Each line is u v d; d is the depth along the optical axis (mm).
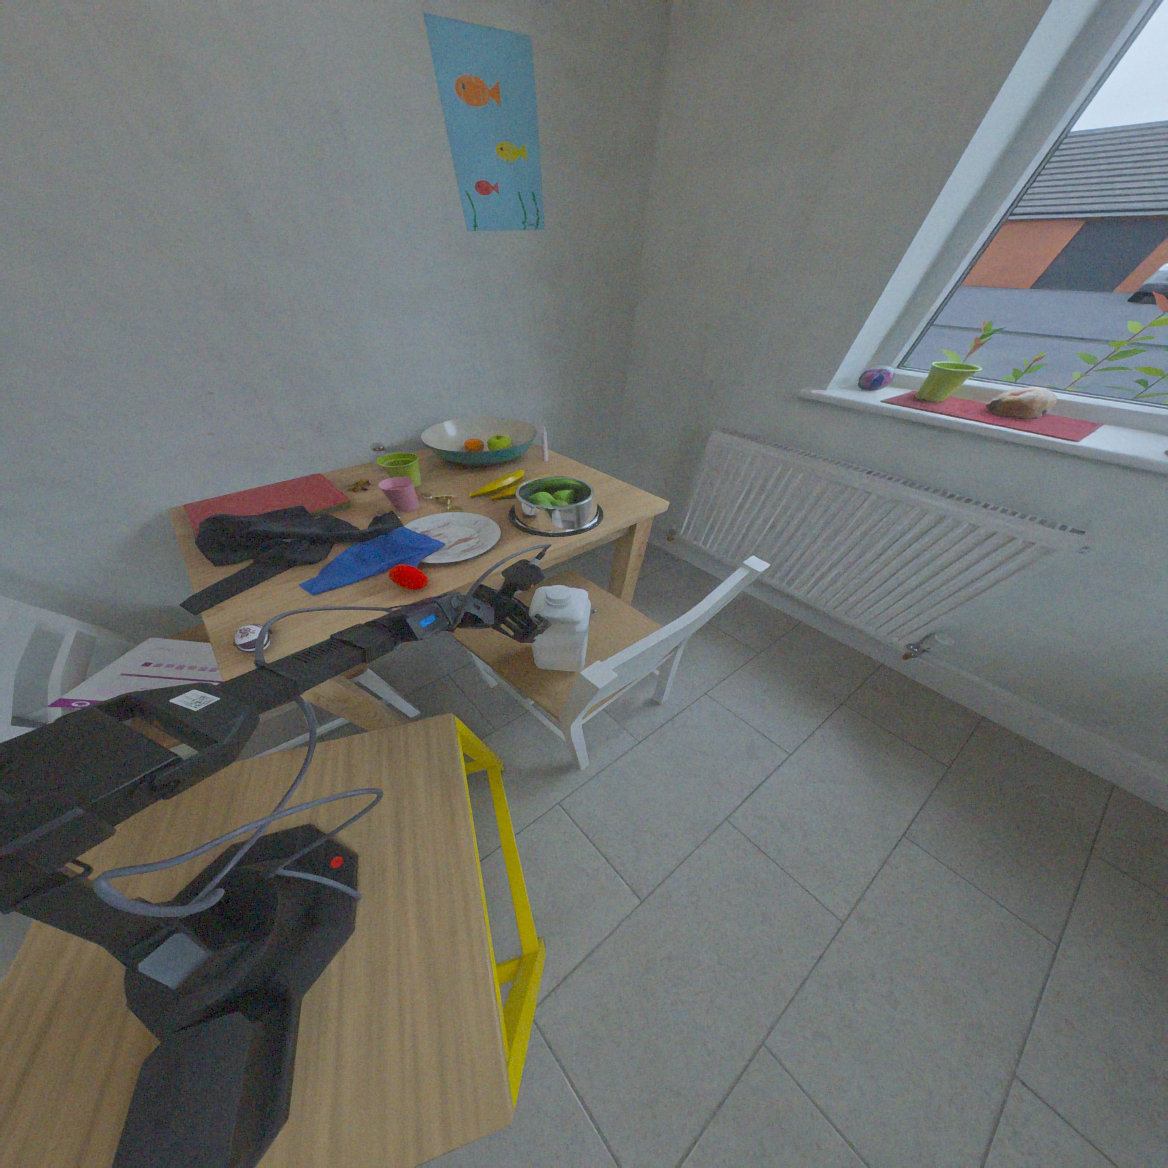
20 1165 314
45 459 729
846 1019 723
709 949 795
